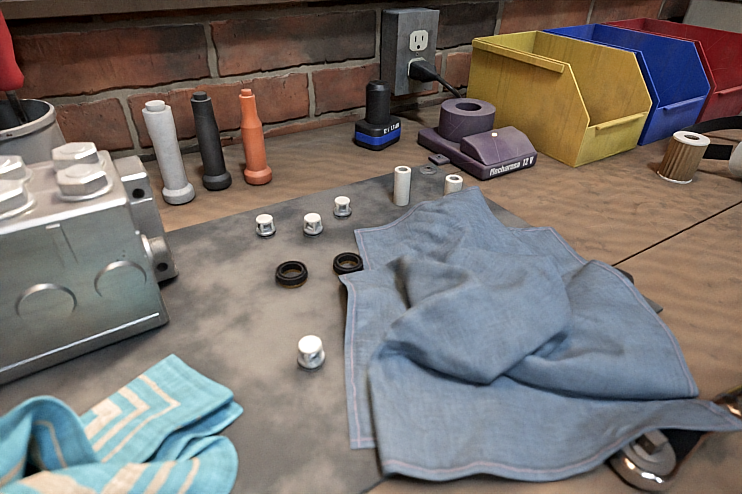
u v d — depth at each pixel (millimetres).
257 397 304
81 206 282
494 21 797
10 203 268
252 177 547
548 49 747
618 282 373
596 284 373
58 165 312
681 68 725
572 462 271
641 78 634
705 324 374
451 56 787
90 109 546
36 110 462
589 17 918
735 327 372
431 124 737
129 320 335
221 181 537
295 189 550
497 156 576
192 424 284
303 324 360
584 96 716
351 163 612
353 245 450
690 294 405
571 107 589
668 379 307
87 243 290
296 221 484
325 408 298
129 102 564
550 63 592
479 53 698
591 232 484
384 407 284
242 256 432
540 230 476
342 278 384
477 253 361
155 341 343
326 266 422
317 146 657
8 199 267
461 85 832
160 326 356
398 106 782
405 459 259
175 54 563
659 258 448
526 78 637
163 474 233
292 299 384
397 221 471
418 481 264
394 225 469
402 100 780
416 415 289
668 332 335
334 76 690
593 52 683
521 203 532
